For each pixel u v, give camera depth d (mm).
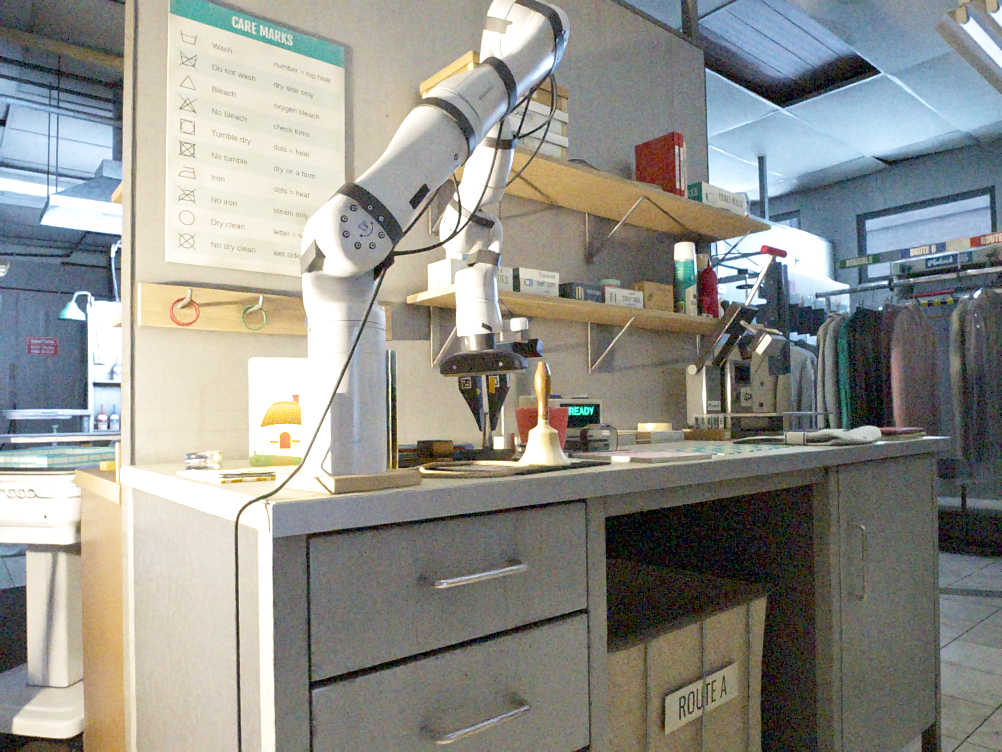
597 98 2131
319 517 714
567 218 2029
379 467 818
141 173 1303
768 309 3600
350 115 1589
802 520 1542
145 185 1307
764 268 2070
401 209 825
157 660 1092
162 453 1313
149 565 1130
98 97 3357
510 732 908
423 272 1704
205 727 896
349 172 1584
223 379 1390
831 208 5533
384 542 799
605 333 2118
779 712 1579
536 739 936
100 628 1533
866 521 1607
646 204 1998
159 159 1324
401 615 810
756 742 1483
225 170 1400
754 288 2096
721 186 5560
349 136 1586
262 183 1448
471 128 877
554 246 1992
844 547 1532
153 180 1316
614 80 2185
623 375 2165
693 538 1765
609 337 2129
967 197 4811
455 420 1751
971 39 2875
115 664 1402
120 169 3557
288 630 723
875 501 1642
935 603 1875
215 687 862
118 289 7576
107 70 3530
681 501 1173
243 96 1427
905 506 1758
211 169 1382
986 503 4538
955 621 3109
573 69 2067
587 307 1776
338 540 762
